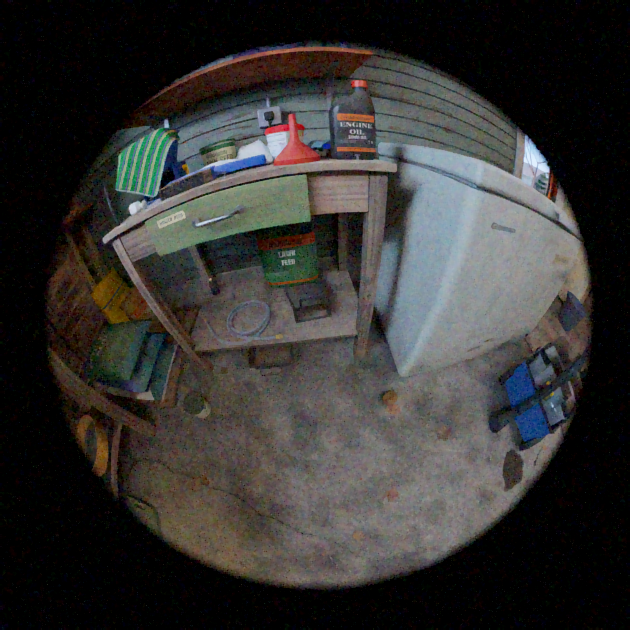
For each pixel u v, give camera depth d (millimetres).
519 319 625
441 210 379
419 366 739
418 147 368
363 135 330
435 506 431
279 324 861
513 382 596
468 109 404
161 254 424
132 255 415
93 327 738
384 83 405
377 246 518
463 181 289
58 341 404
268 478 589
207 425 733
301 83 415
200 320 910
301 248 866
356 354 903
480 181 233
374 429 709
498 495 349
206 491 519
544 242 318
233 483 562
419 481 526
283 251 863
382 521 436
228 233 428
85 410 509
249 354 925
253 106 473
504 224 297
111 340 596
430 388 794
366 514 467
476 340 672
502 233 315
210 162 485
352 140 339
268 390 857
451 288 439
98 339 601
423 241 499
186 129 468
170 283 1053
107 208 573
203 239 425
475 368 817
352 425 730
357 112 284
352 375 885
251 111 488
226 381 890
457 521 344
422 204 452
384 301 919
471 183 268
